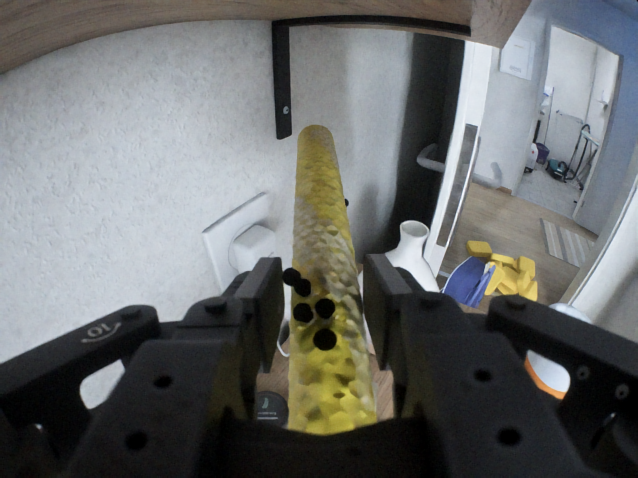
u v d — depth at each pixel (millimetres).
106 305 171
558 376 195
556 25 1407
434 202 1491
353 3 123
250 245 256
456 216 459
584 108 2920
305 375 74
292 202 351
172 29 139
